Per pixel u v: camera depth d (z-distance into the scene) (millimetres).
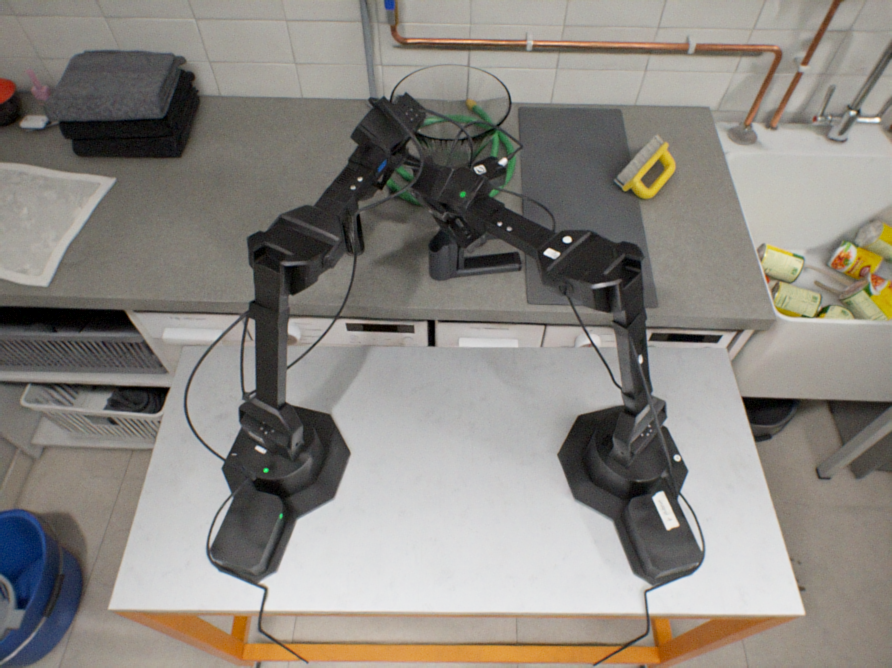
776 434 1992
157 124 1330
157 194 1335
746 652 1644
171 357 1404
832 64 1400
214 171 1374
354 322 1251
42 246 1246
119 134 1342
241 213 1302
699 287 1186
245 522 964
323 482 1046
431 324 1473
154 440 1864
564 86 1475
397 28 1375
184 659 1642
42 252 1238
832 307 1507
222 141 1430
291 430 928
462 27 1367
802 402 2056
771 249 1590
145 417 1705
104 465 1945
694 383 1159
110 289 1191
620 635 1669
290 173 1369
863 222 1608
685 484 1050
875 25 1324
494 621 1690
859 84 1438
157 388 1912
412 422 1117
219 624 1689
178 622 1108
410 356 1195
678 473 1052
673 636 1667
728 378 1164
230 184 1351
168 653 1650
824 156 1456
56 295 1183
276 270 783
